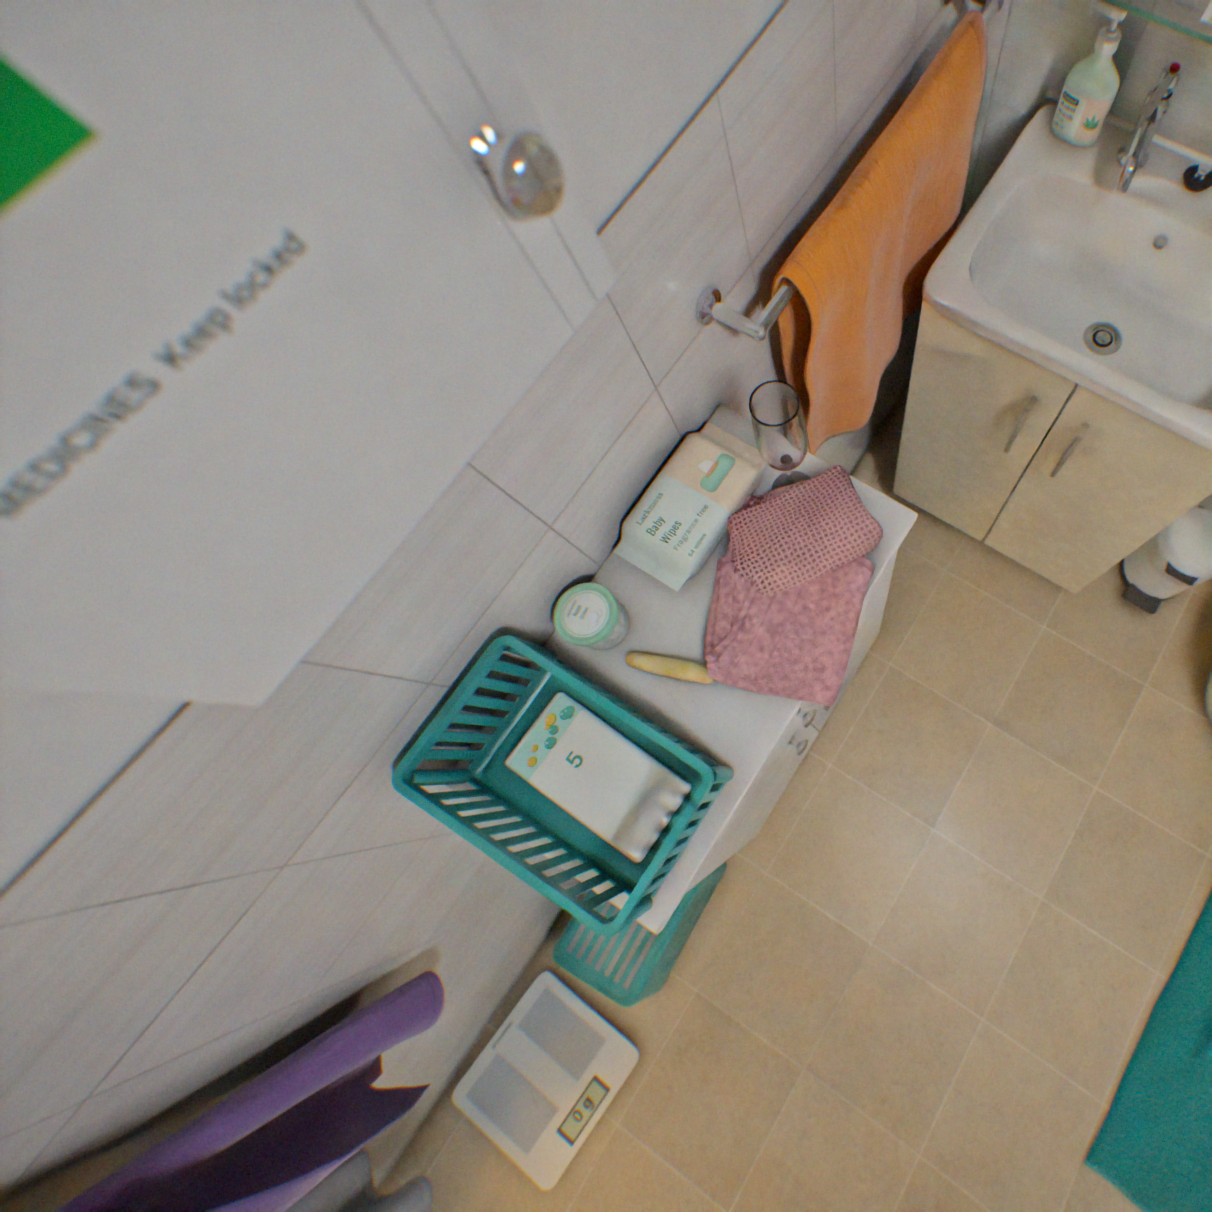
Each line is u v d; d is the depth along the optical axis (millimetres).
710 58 552
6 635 238
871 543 765
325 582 331
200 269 228
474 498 564
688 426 836
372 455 316
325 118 236
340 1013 842
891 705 1623
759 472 812
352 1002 854
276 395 266
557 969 1480
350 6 229
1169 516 1102
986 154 1167
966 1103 1407
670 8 493
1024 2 943
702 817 723
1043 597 1689
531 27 411
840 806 1563
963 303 930
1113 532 1246
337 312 270
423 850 802
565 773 736
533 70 425
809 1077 1421
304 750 547
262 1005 691
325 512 311
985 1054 1429
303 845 609
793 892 1516
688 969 1477
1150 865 1523
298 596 322
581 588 753
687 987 1468
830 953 1482
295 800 569
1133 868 1521
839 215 735
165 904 515
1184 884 1512
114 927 489
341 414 293
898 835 1545
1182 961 1466
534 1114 1391
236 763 497
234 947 607
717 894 1516
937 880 1519
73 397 219
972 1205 1364
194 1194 668
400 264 282
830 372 929
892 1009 1452
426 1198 1054
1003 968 1471
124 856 464
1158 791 1564
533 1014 1437
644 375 692
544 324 368
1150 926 1490
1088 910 1499
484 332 336
